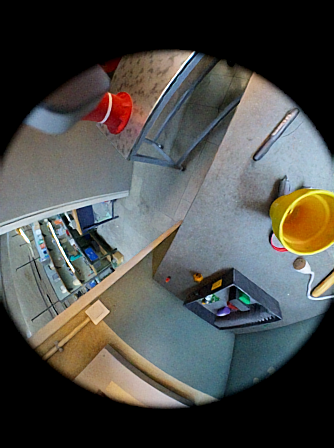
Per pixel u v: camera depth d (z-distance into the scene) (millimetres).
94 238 3006
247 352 293
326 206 75
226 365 299
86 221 1495
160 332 390
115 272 549
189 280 431
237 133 158
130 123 343
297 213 136
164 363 286
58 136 498
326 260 129
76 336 262
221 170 211
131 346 311
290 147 115
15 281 1125
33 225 2616
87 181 928
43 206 652
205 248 323
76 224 1347
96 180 1011
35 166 472
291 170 131
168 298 542
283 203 106
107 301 425
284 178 137
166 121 701
